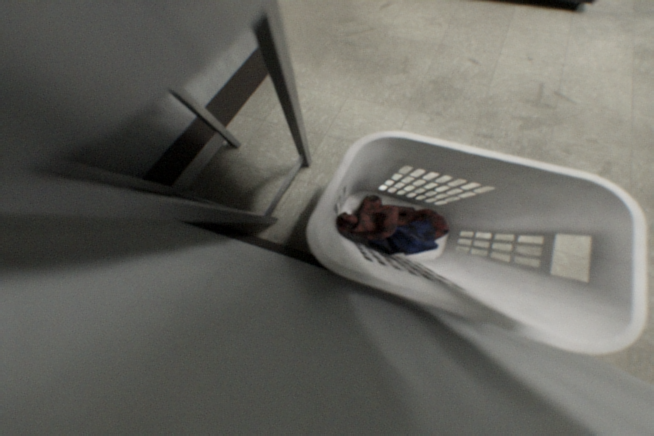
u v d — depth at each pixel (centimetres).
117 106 5.6
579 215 24.5
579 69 60.5
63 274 11.7
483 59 63.1
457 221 43.6
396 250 33.7
